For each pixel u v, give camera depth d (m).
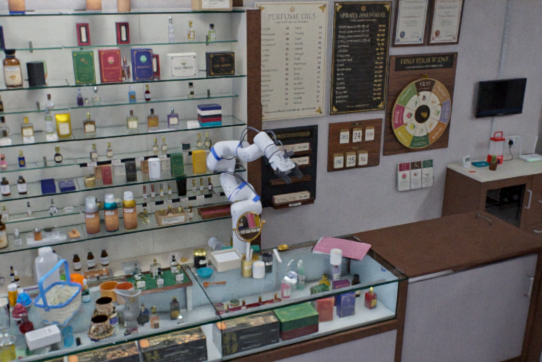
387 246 3.257
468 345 3.312
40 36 3.272
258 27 3.488
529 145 5.070
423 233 3.426
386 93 4.317
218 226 4.086
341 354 2.907
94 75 3.228
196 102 3.751
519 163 4.789
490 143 4.857
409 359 3.152
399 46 4.220
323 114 4.135
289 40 3.862
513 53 4.687
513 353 3.500
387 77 4.279
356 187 4.466
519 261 3.269
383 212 4.646
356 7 3.985
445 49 4.410
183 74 3.423
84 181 3.402
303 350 2.794
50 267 3.694
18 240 3.341
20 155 3.343
